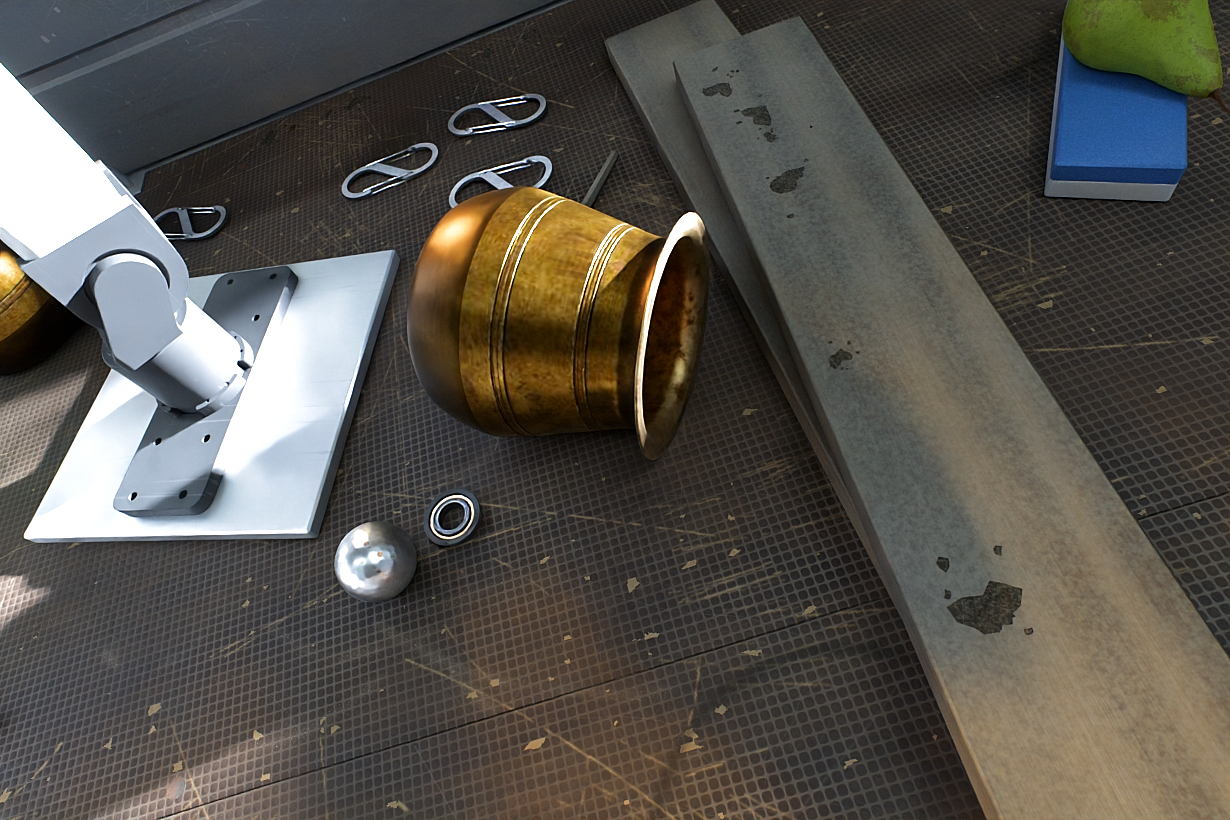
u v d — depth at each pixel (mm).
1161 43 387
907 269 365
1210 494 315
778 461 376
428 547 403
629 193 512
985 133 457
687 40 554
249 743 369
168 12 610
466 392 338
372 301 505
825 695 313
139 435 496
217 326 472
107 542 467
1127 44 394
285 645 394
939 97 484
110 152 695
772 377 403
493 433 371
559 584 371
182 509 437
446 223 342
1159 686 248
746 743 311
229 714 381
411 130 628
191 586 431
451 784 333
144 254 394
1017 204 422
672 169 487
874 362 342
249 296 529
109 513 464
